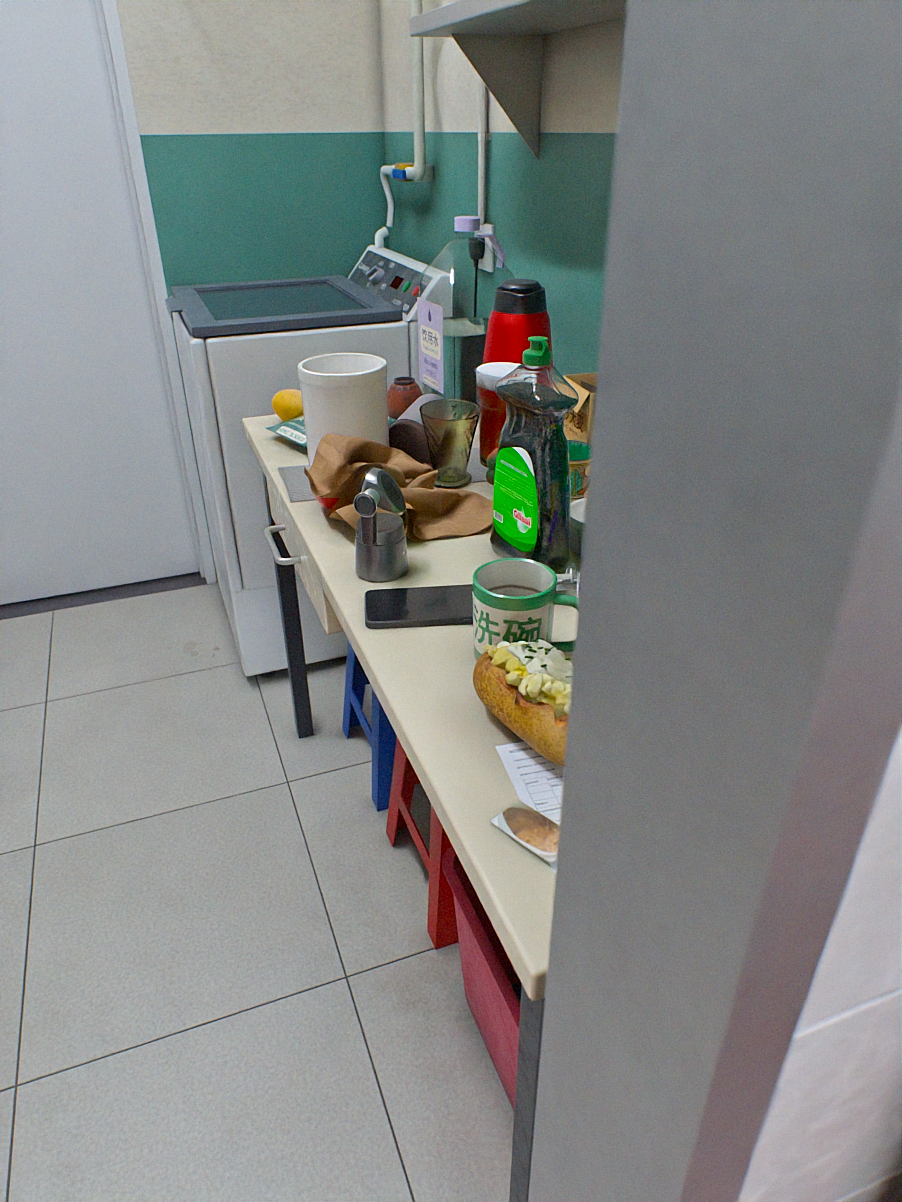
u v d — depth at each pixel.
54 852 1.592
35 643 2.241
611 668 0.322
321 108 2.028
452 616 0.893
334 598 0.957
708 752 0.270
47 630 2.299
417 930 1.429
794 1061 0.336
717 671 0.257
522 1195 0.742
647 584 0.286
